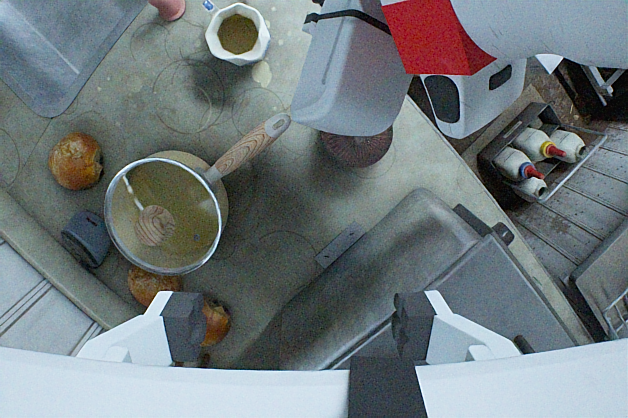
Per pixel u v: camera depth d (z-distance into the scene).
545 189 1.324
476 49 0.153
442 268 0.427
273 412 0.064
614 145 1.286
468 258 0.407
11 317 0.468
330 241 0.662
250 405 0.065
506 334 0.445
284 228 0.651
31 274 0.559
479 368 0.075
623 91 1.228
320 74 0.244
